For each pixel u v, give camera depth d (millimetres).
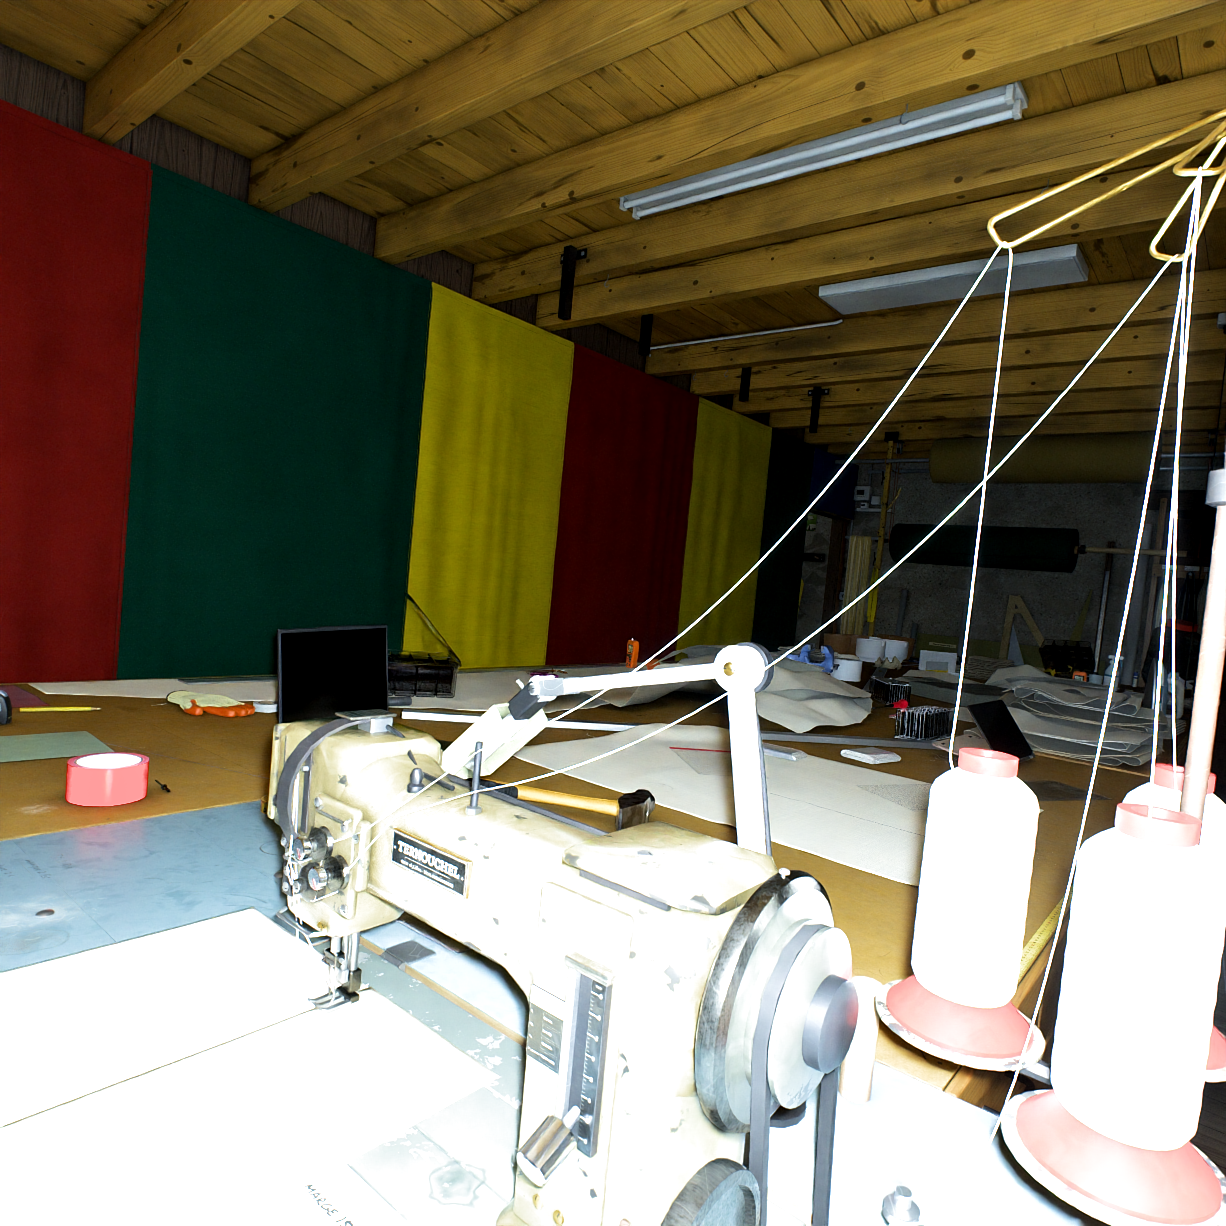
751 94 2542
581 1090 450
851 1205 533
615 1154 440
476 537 4445
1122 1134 377
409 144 2747
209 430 3286
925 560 6734
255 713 1936
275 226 3413
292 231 3471
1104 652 6902
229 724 1791
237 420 3369
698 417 6000
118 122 2767
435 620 4300
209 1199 487
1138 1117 374
